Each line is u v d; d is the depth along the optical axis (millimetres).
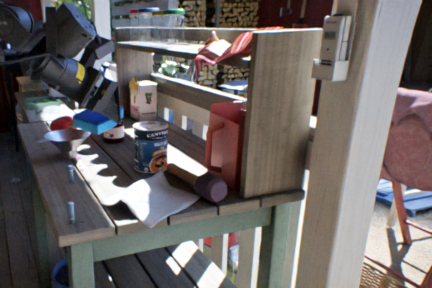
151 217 774
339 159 769
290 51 776
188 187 913
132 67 1573
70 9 675
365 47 691
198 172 1002
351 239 823
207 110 1255
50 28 676
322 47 727
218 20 5098
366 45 689
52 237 1756
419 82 6672
